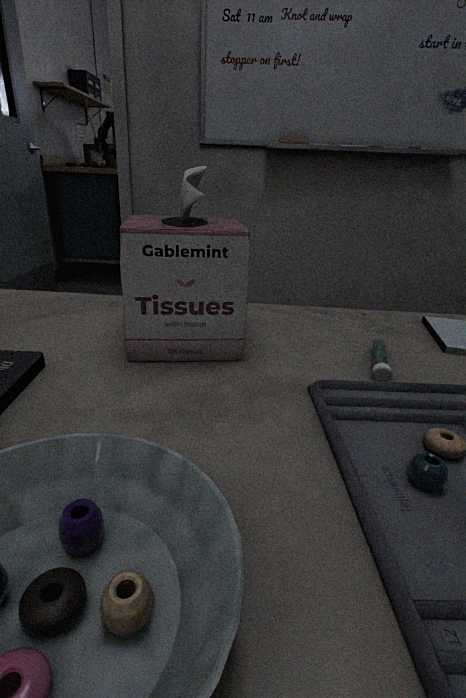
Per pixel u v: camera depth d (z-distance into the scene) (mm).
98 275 3466
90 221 3049
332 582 174
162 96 1441
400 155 1474
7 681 127
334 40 1330
